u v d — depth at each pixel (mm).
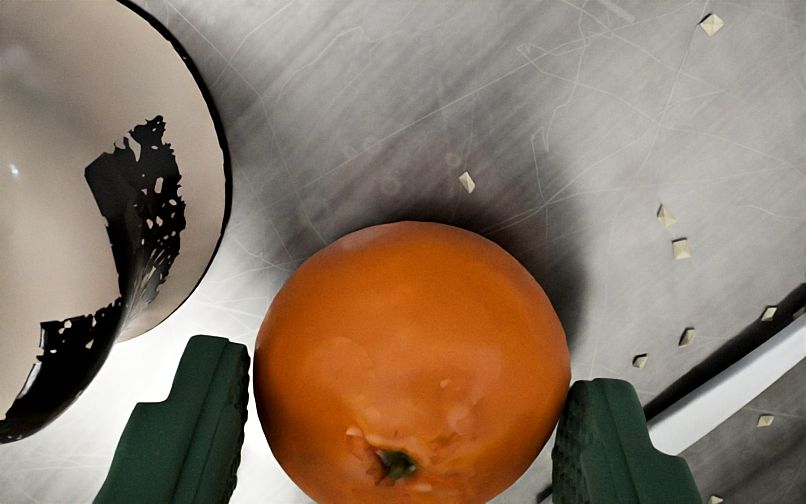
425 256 144
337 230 176
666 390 188
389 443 134
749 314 179
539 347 144
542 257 176
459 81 162
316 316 142
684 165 166
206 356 145
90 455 206
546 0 155
